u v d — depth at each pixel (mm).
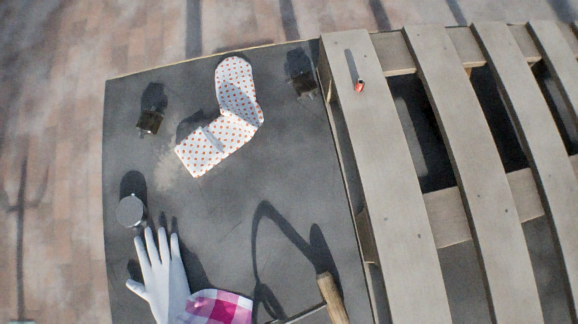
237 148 688
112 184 666
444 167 677
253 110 711
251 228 639
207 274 610
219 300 590
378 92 571
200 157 668
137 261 615
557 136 546
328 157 685
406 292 464
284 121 711
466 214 518
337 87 574
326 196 659
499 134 703
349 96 568
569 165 527
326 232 636
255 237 633
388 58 619
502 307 450
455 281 600
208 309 580
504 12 1918
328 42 606
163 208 651
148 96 734
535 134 547
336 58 594
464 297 589
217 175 673
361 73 583
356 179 650
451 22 1866
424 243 487
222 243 629
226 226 640
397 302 459
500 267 471
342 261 618
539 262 605
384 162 530
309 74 715
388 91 572
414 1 1916
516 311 446
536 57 632
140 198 654
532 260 608
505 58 603
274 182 669
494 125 710
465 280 600
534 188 534
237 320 578
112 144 696
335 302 561
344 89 572
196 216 646
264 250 626
